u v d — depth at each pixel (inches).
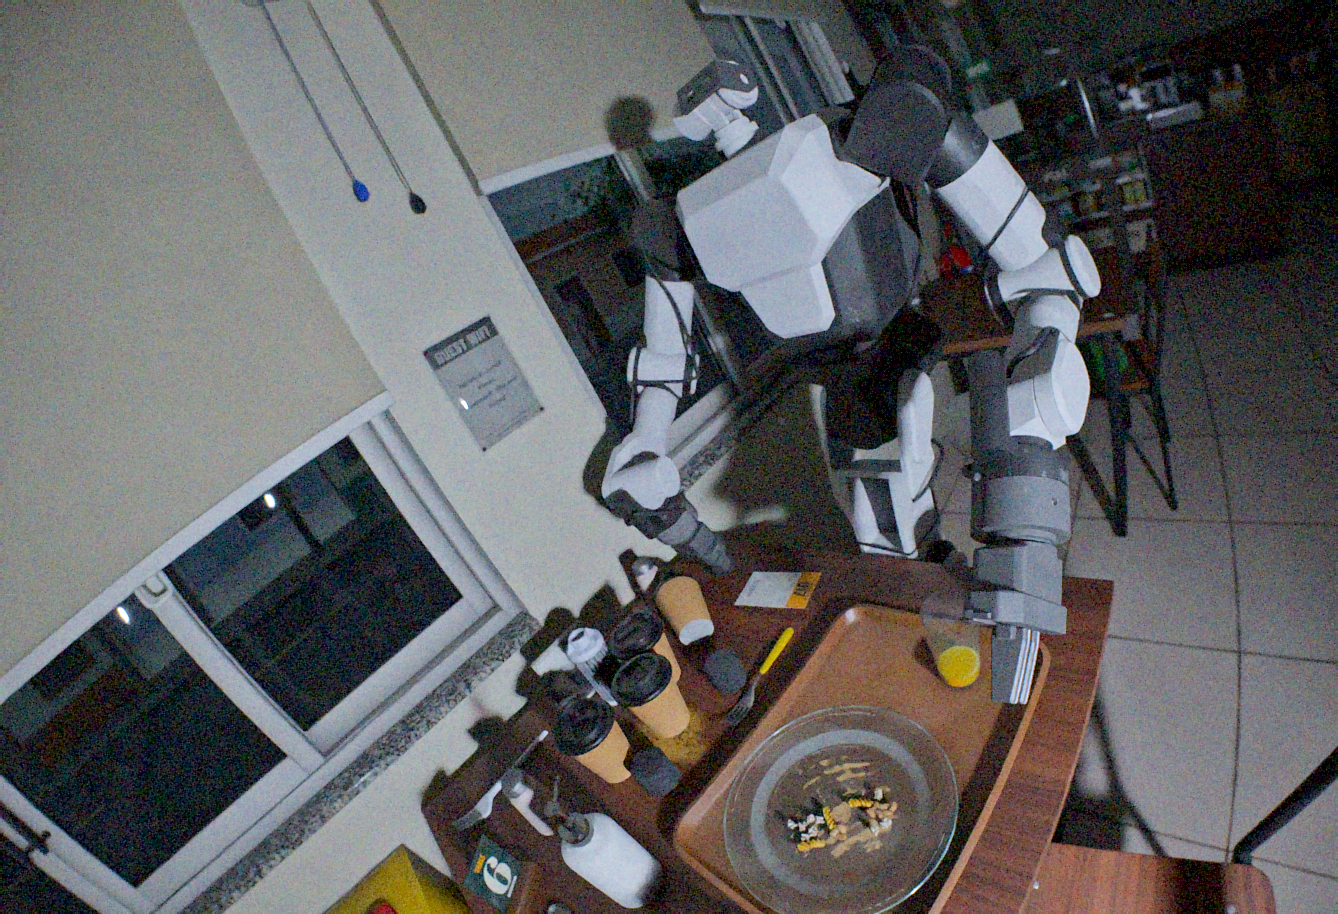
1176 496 49.32
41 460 17.76
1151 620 40.23
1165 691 33.97
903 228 26.13
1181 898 13.83
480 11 32.04
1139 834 26.61
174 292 21.93
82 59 16.54
